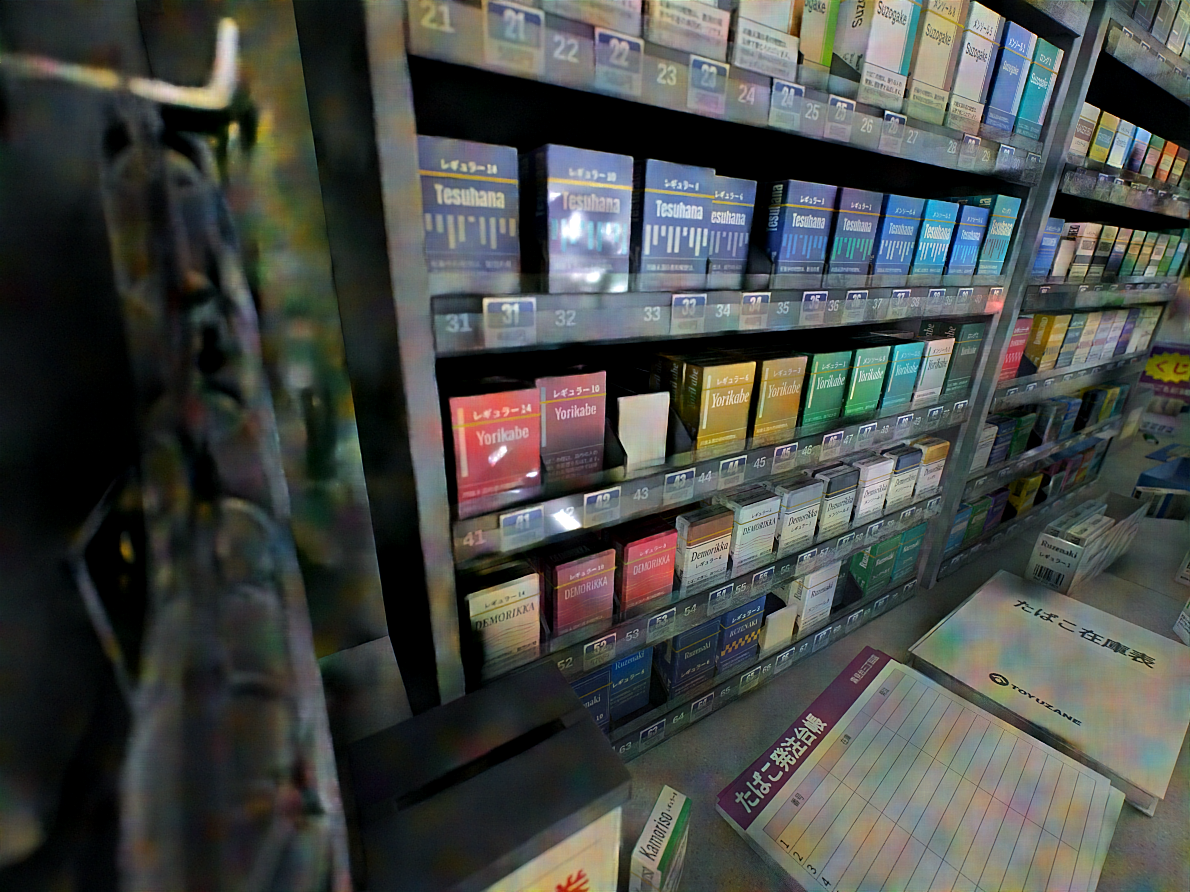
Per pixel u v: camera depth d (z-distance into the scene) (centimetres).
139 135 11.5
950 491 70.0
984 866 39.2
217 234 14.1
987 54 43.2
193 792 7.8
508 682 30.7
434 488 28.9
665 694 48.7
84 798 11.4
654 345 69.8
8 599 9.3
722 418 40.2
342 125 29.3
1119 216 88.1
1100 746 48.5
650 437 39.8
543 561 37.9
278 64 41.8
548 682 30.8
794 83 33.1
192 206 13.5
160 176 12.7
